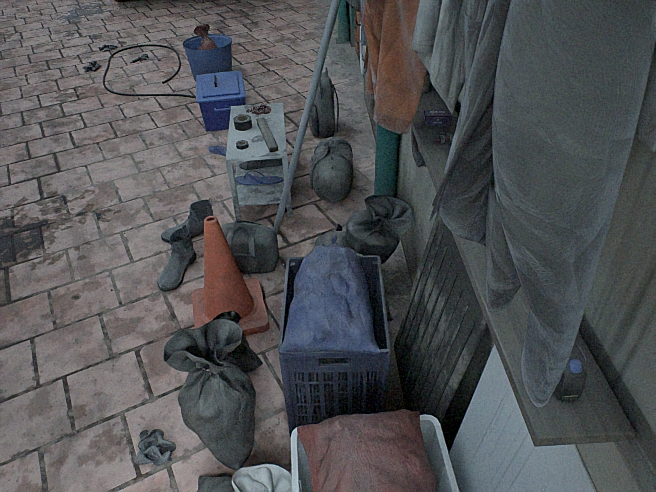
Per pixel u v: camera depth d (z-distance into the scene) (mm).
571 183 382
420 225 2060
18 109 3930
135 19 5696
